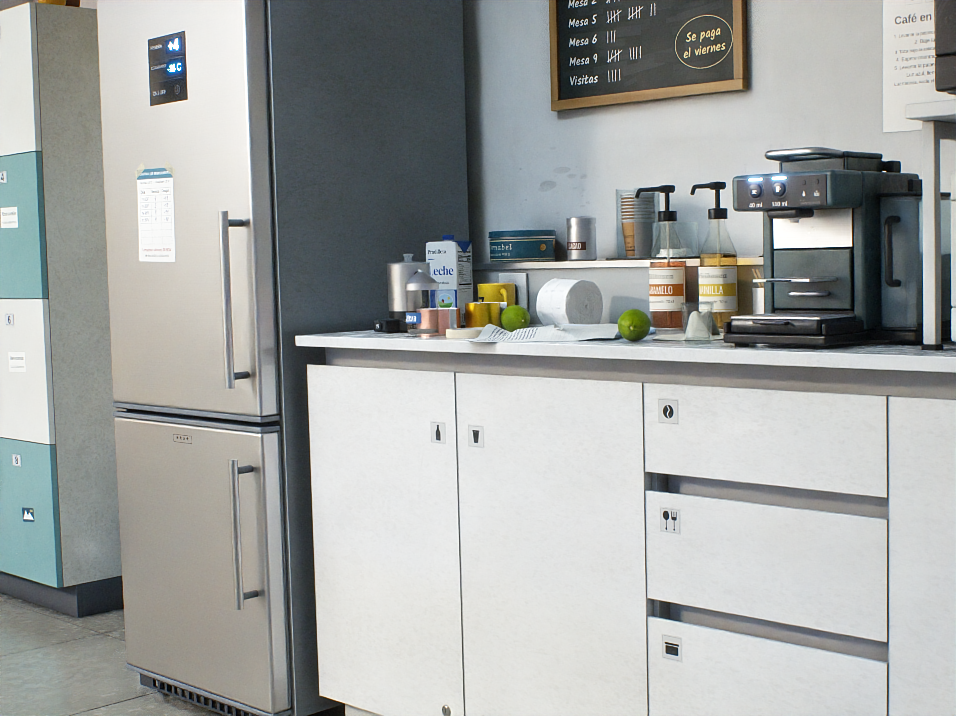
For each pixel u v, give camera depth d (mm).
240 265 2972
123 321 3317
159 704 3325
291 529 3028
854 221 2222
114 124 3285
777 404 2174
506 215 3382
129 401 3324
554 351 2465
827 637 2196
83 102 4129
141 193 3222
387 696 2882
